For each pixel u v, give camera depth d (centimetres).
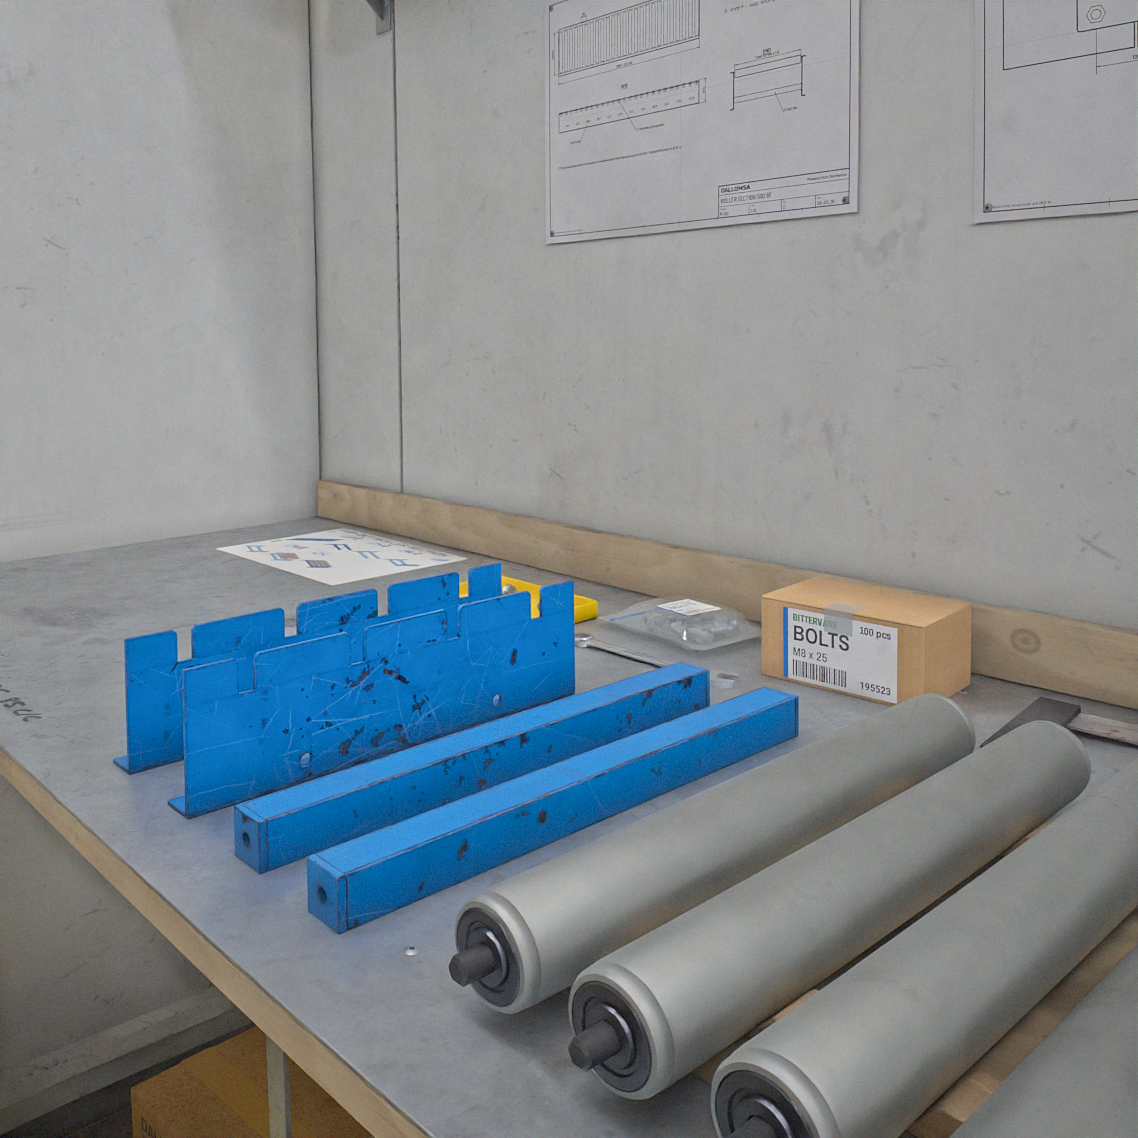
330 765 73.9
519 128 137.5
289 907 56.9
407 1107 41.8
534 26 134.6
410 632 77.9
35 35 146.6
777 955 43.5
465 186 146.2
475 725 82.1
